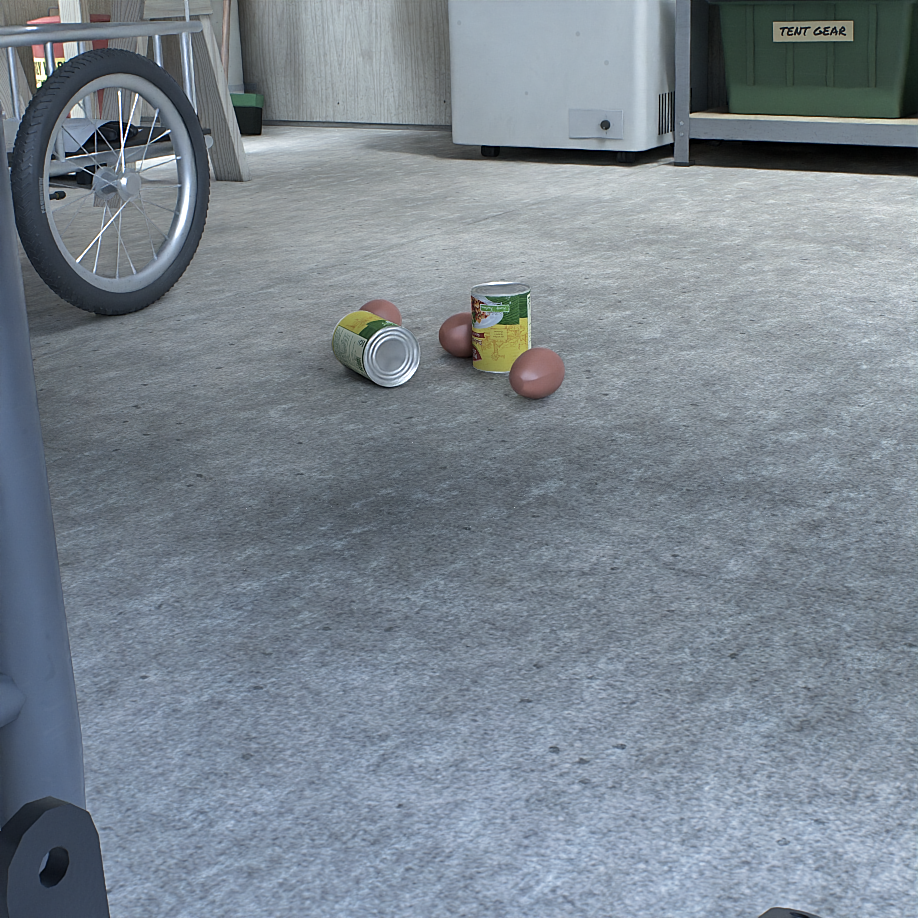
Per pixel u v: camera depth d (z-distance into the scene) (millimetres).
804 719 985
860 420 1609
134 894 821
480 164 3756
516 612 1164
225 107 3497
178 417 1705
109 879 836
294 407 1728
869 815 872
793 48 3445
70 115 4618
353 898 812
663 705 1011
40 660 366
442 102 4496
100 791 927
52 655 369
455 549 1293
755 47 3495
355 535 1333
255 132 4580
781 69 3482
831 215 2869
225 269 2543
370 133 4545
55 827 201
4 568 356
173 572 1264
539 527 1337
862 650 1080
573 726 988
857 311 2096
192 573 1261
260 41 4792
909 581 1195
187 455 1569
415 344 1796
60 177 2233
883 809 878
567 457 1522
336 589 1219
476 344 1852
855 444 1531
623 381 1788
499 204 3124
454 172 3628
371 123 4661
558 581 1219
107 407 1754
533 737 975
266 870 840
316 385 1816
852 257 2468
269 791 921
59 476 1517
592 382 1788
